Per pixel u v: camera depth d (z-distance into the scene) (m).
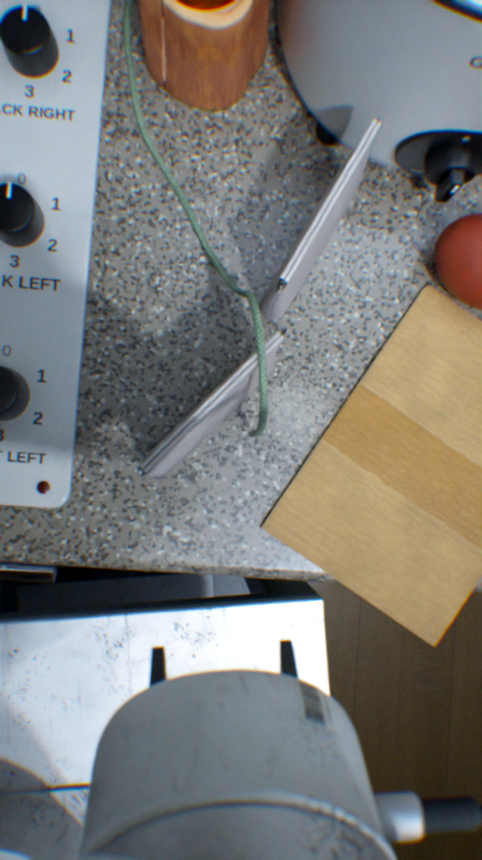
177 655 0.504
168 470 0.464
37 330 0.499
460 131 0.438
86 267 0.503
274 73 0.523
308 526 0.504
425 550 0.509
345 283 0.518
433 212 0.524
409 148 0.464
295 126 0.522
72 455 0.497
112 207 0.512
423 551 0.508
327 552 0.505
